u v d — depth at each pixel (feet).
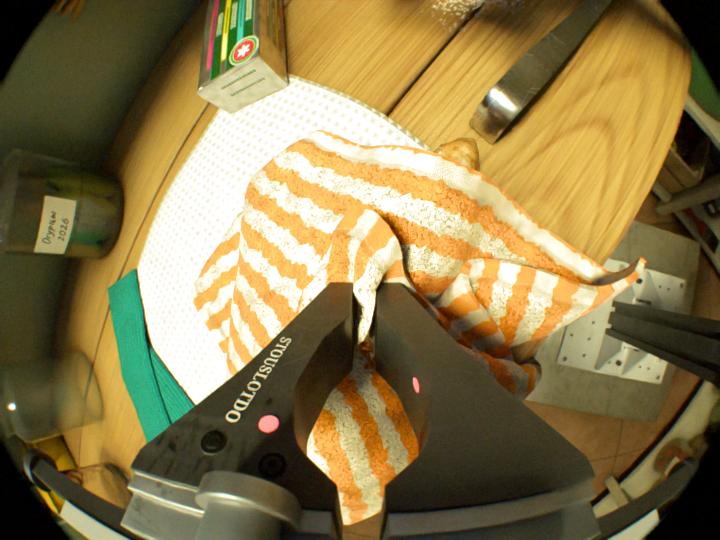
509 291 0.423
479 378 0.215
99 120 0.847
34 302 0.976
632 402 1.262
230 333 0.543
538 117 0.463
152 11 0.713
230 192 0.684
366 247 0.322
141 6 0.665
